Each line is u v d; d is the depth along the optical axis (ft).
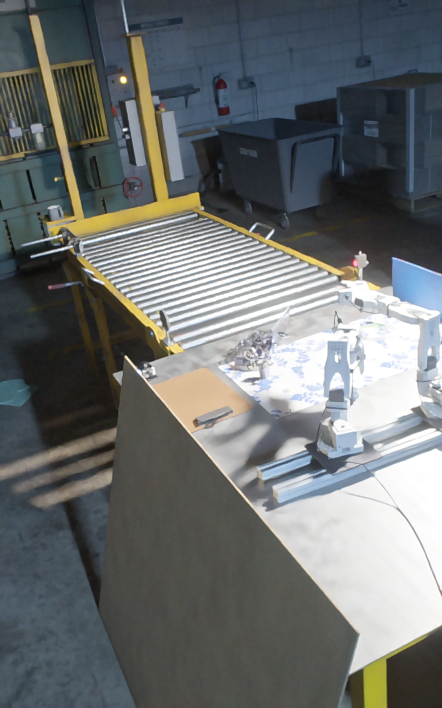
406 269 7.434
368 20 27.040
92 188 19.936
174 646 5.633
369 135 21.029
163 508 5.778
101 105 19.112
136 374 6.331
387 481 4.899
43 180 19.256
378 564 4.191
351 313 7.638
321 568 4.225
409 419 5.403
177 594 5.539
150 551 6.108
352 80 27.763
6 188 18.914
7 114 11.696
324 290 8.390
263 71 25.996
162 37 23.923
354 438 4.961
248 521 4.382
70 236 11.848
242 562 4.472
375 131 20.701
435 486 4.779
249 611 4.401
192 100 25.254
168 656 5.767
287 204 19.663
